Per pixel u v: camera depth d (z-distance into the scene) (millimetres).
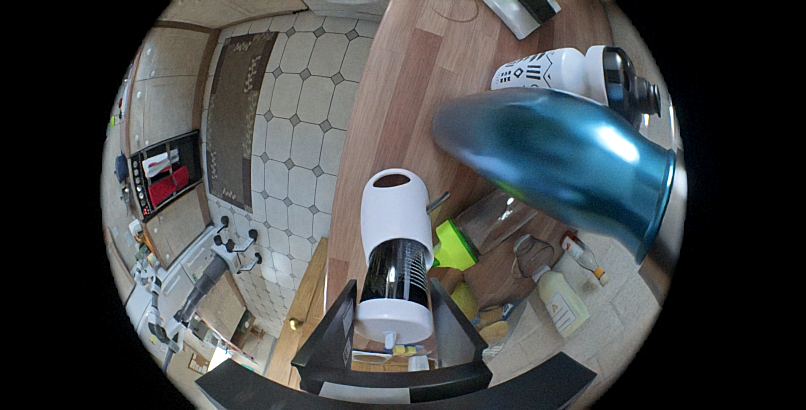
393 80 187
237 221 1326
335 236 274
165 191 564
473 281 335
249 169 1123
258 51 762
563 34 126
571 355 138
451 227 220
